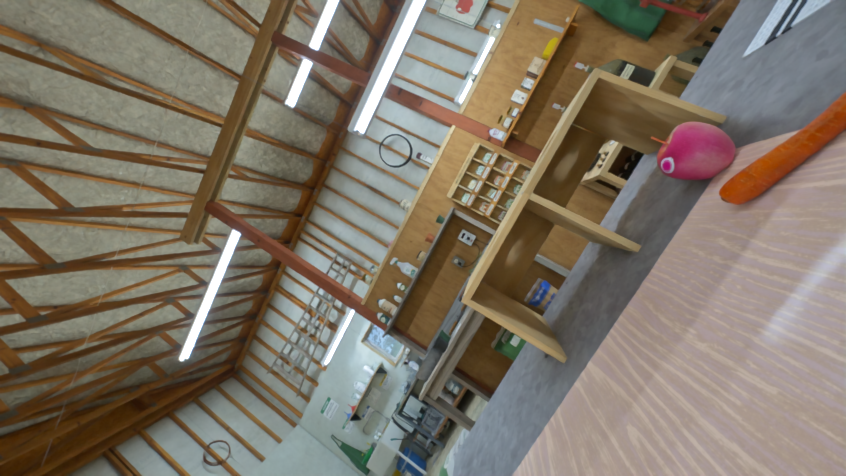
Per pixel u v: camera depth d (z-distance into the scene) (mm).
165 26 3041
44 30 2508
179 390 5212
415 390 4929
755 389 200
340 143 5206
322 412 5413
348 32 4473
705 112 411
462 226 2664
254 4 3485
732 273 265
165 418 4670
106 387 3952
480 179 2430
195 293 4663
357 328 5181
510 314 543
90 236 3345
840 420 156
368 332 5209
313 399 5460
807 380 177
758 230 263
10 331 2468
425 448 4766
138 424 4398
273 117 4258
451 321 2582
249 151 4223
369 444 4999
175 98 3331
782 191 261
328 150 5331
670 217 404
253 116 4024
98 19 2683
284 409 5744
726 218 306
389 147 4942
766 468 173
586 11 2262
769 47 397
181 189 3840
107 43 2775
